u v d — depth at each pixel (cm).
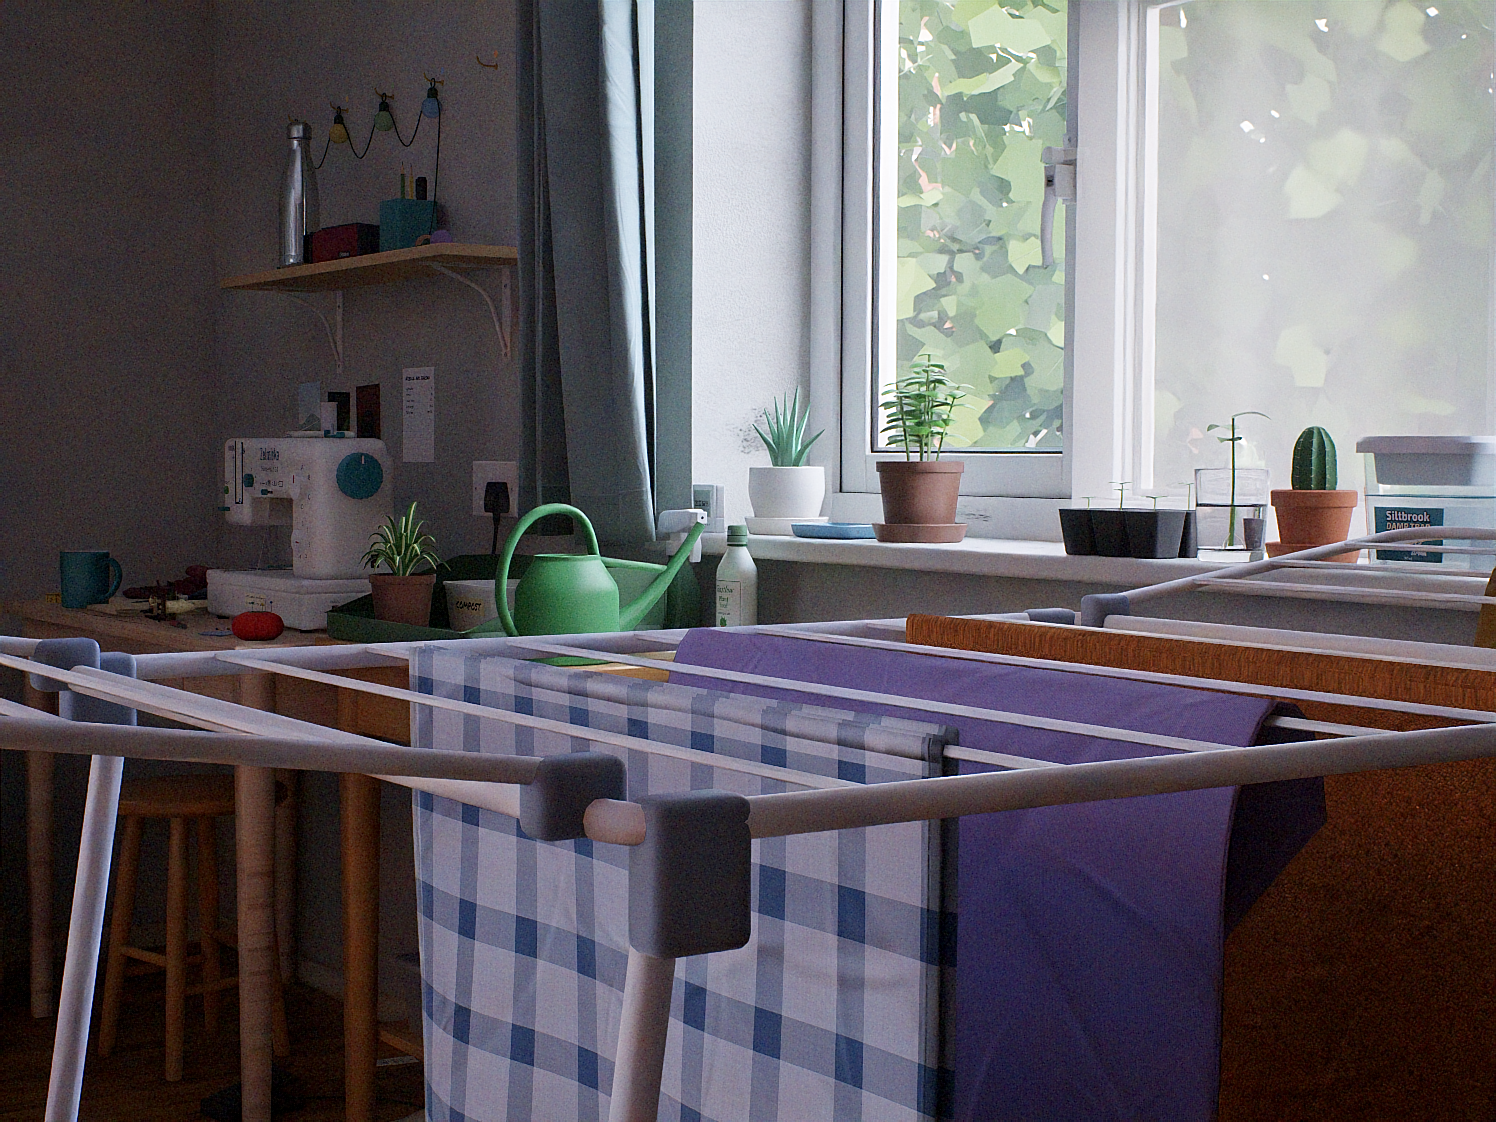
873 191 316.3
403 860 393.9
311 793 426.6
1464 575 137.4
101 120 447.2
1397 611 213.1
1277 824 91.1
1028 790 71.3
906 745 79.3
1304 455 221.4
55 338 443.8
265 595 341.3
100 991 421.4
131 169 451.0
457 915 107.8
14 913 443.8
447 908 108.8
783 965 85.9
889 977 80.6
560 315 308.5
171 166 455.6
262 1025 318.2
